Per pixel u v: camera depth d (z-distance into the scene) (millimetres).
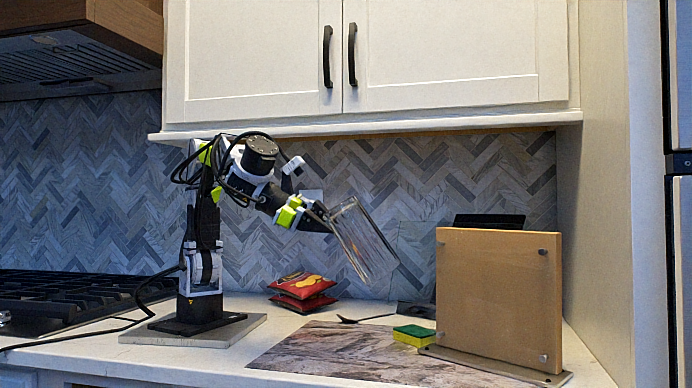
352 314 1175
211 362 815
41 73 1497
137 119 1605
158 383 846
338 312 1197
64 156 1687
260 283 1454
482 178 1281
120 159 1618
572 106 951
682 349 585
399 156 1347
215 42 1175
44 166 1711
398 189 1344
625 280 674
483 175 1280
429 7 1028
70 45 1235
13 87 1658
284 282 1230
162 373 798
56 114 1704
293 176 1436
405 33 1041
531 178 1246
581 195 948
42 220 1705
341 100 1068
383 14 1056
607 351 772
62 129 1694
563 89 938
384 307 1255
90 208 1647
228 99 1149
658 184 637
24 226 1728
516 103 965
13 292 1209
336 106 1070
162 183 1567
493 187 1272
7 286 1295
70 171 1677
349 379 735
